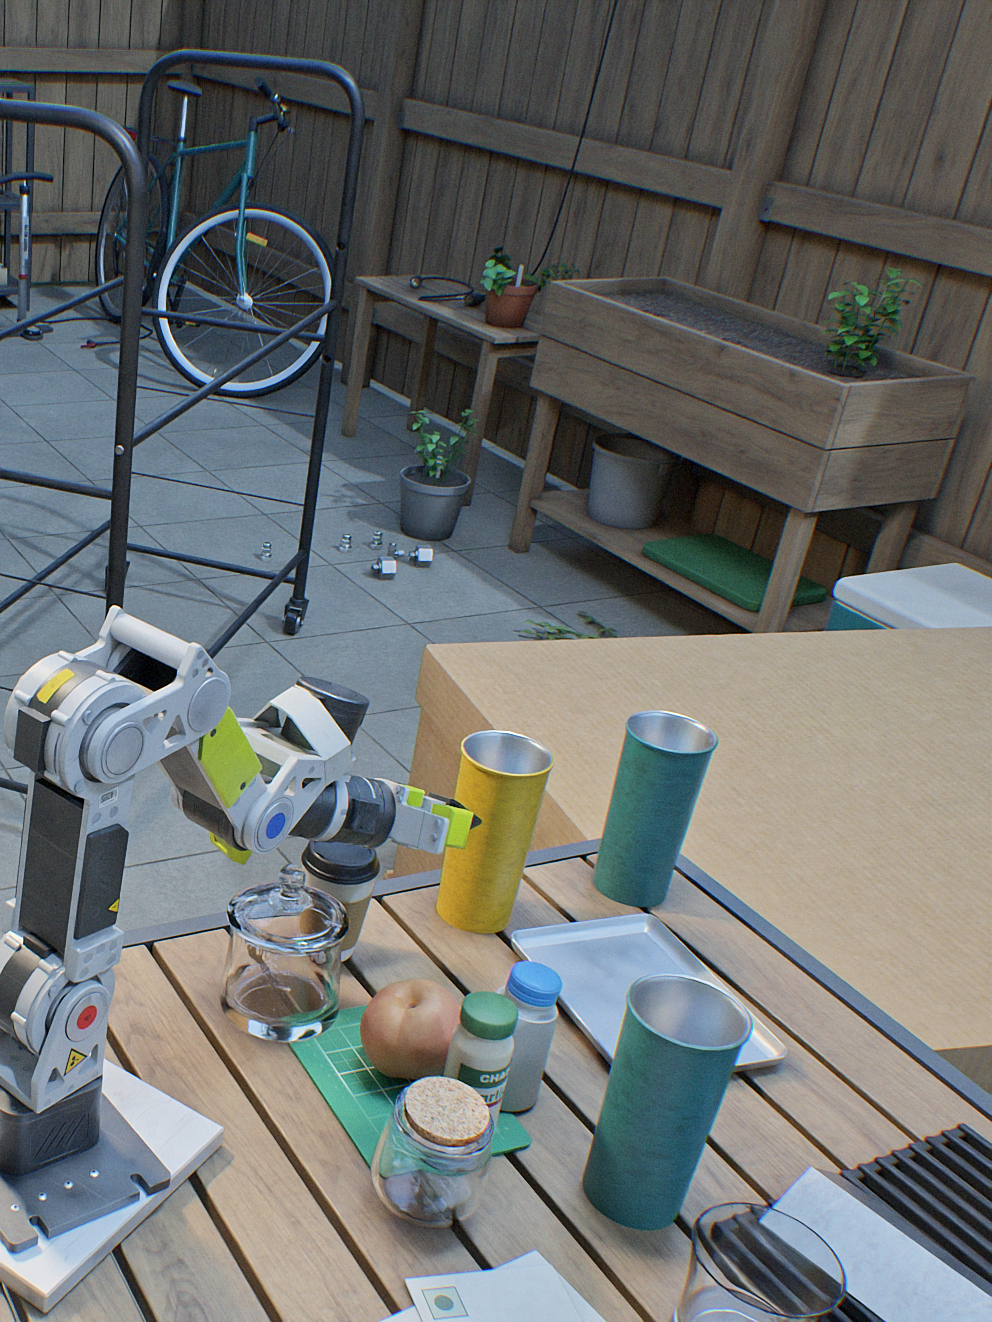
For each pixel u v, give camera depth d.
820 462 3.112
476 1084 1.043
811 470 3.136
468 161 4.854
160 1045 1.177
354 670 3.445
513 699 2.158
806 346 3.480
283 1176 1.060
